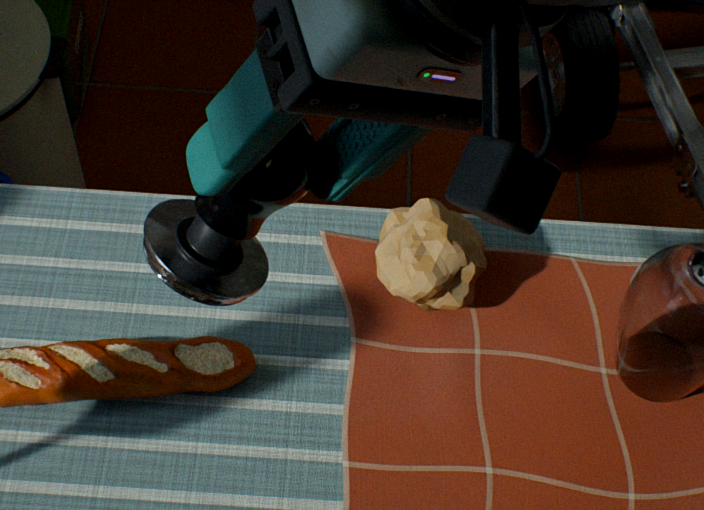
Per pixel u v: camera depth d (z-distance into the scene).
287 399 0.745
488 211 0.339
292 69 0.412
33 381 0.718
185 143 2.004
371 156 0.472
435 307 0.764
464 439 0.732
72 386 0.718
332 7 0.373
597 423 0.743
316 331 0.775
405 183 1.973
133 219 0.823
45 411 0.733
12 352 0.730
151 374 0.724
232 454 0.721
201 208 0.501
